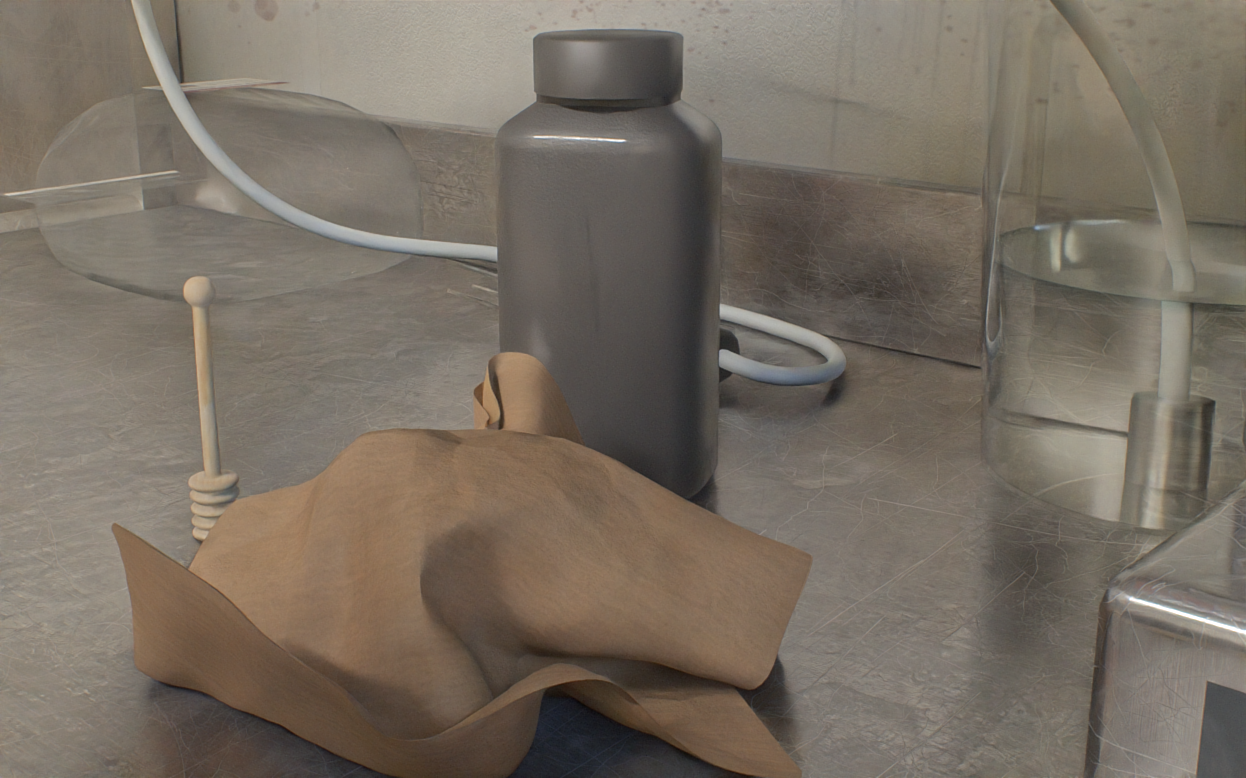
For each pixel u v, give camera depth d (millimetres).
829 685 515
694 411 663
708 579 502
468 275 1109
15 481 705
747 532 519
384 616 469
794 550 522
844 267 920
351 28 1216
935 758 470
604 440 665
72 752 475
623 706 448
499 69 1116
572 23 1059
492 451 504
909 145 903
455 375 866
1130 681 358
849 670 525
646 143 626
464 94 1146
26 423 786
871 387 841
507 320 669
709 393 678
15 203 1532
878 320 911
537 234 649
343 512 503
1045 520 655
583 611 487
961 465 721
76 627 559
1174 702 351
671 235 635
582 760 469
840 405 810
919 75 889
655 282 641
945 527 648
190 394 833
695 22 988
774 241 950
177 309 1015
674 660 493
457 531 475
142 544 448
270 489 694
